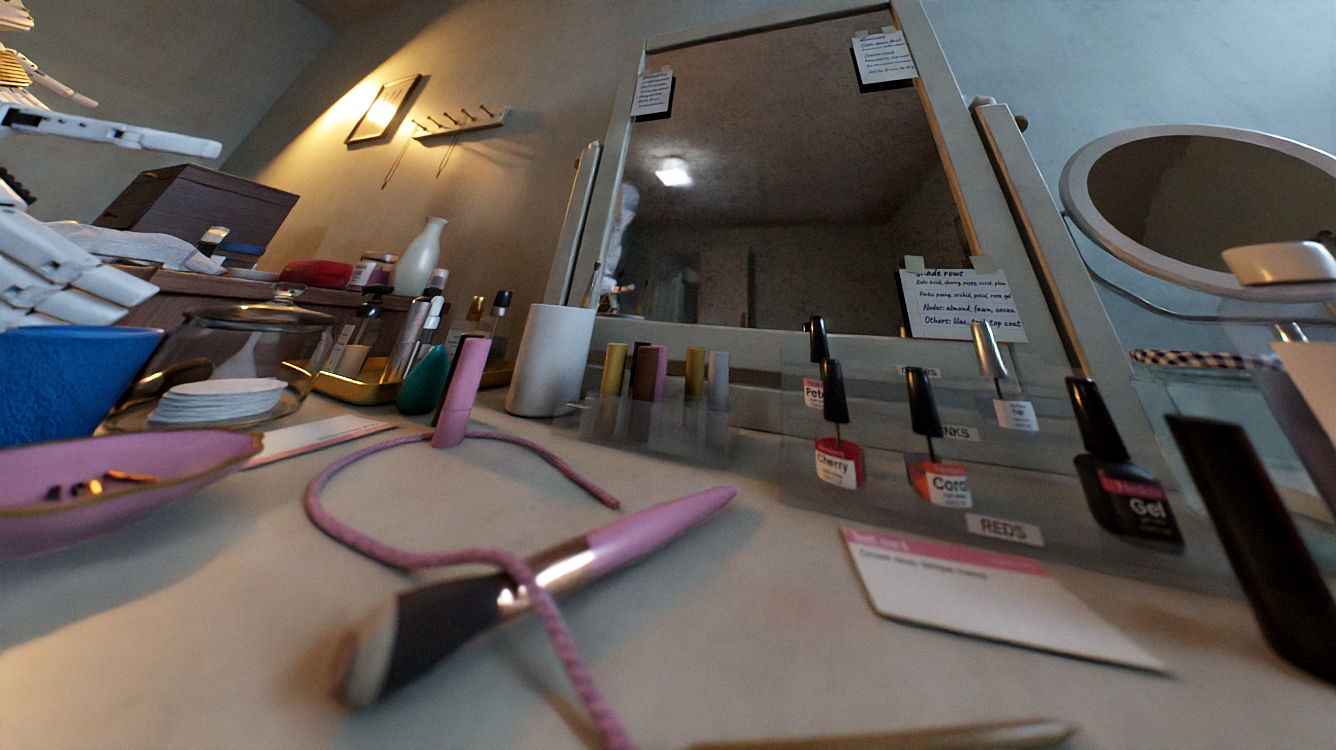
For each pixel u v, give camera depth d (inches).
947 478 6.43
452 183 31.06
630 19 34.74
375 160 38.28
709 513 5.99
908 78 16.94
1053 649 3.65
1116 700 3.15
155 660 2.82
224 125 57.55
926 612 4.15
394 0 66.17
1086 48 18.24
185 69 53.54
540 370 11.86
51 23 42.44
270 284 14.76
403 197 32.67
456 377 8.86
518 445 8.84
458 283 24.82
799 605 4.24
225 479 5.71
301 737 2.45
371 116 44.00
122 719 2.39
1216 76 15.48
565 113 30.51
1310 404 4.64
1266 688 3.27
